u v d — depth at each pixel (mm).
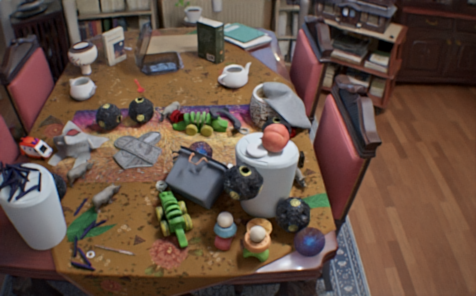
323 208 1389
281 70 2167
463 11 3075
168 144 1673
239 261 1223
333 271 2059
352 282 1995
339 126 1559
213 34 2117
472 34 3186
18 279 1326
